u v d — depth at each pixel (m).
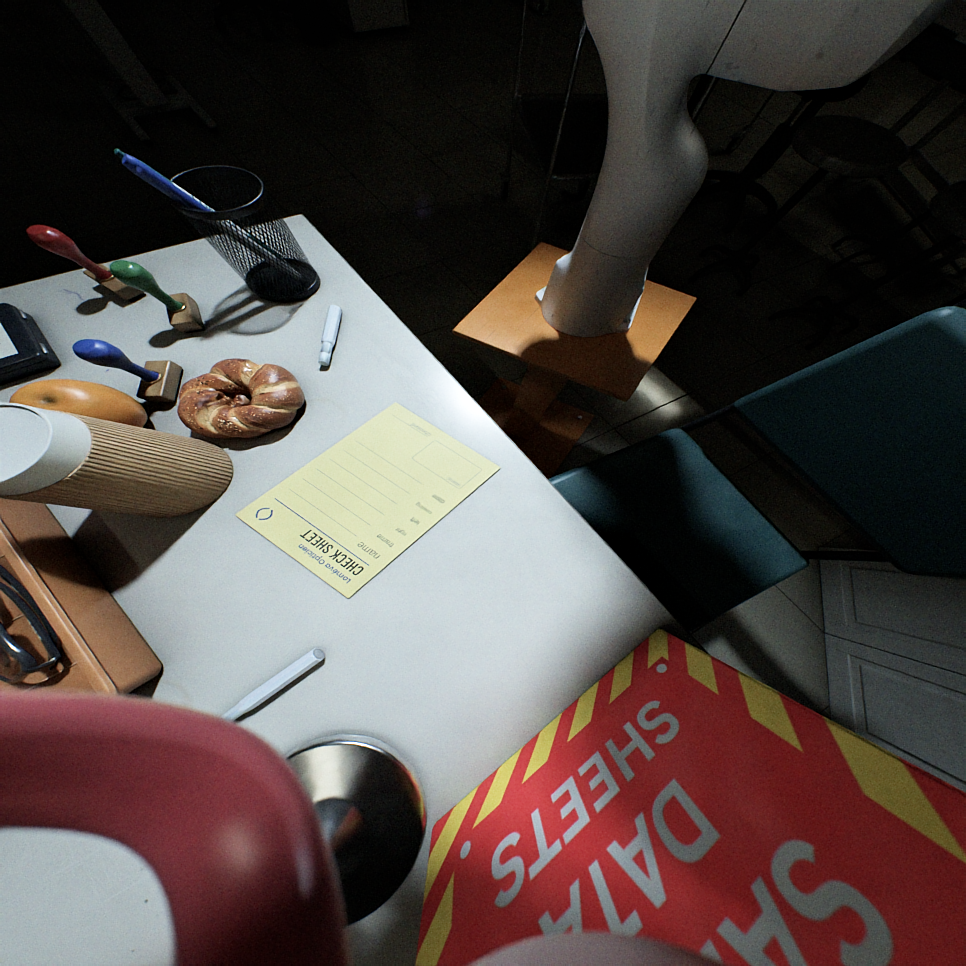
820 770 0.120
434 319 1.257
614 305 0.438
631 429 1.149
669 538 0.536
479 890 0.153
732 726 0.152
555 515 0.279
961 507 0.343
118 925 0.185
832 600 0.962
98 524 0.254
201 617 0.238
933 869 0.088
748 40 0.201
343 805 0.194
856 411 0.371
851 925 0.087
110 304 0.323
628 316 0.501
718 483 0.574
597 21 0.215
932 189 1.746
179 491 0.235
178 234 1.322
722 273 1.436
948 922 0.080
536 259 0.542
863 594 0.895
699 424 0.591
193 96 1.628
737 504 0.563
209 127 1.511
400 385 0.312
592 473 0.566
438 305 1.281
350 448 0.285
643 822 0.138
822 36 0.191
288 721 0.220
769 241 1.526
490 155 1.614
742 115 1.877
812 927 0.091
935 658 0.734
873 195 1.695
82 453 0.177
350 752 0.208
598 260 0.372
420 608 0.248
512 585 0.258
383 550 0.259
